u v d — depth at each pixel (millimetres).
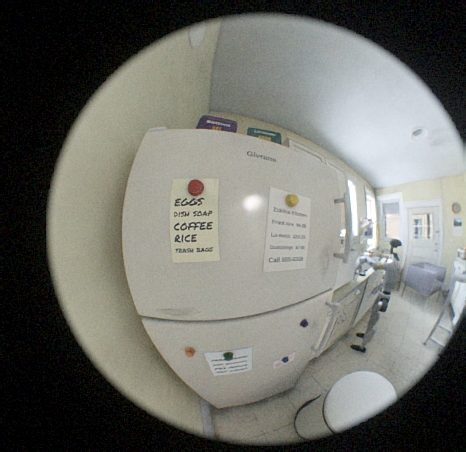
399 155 859
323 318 356
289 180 276
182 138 173
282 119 993
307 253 300
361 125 751
